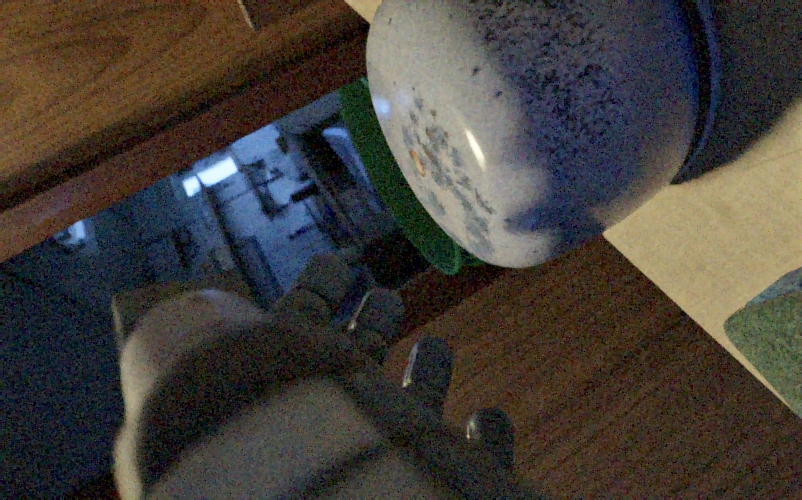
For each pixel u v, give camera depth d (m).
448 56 0.104
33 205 0.371
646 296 1.177
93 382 1.913
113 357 2.153
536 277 1.225
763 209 0.133
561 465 1.014
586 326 1.153
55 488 1.444
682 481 0.981
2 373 1.505
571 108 0.101
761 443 1.003
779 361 0.119
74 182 0.376
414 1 0.111
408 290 1.299
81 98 0.344
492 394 1.096
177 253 3.048
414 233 1.373
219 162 3.698
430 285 1.298
